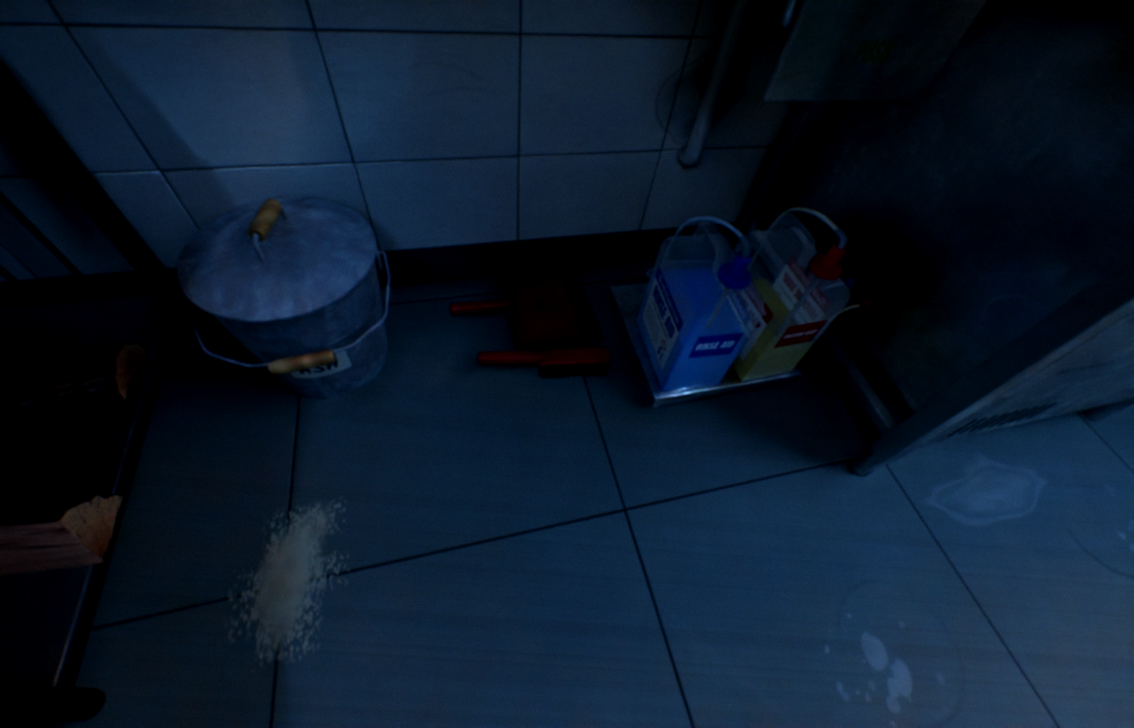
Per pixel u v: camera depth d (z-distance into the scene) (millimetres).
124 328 845
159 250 881
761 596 779
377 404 907
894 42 543
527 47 758
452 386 949
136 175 768
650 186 1040
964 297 734
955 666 748
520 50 761
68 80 651
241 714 623
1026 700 731
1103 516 935
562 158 932
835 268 763
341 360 815
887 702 710
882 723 694
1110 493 968
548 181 966
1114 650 789
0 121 669
